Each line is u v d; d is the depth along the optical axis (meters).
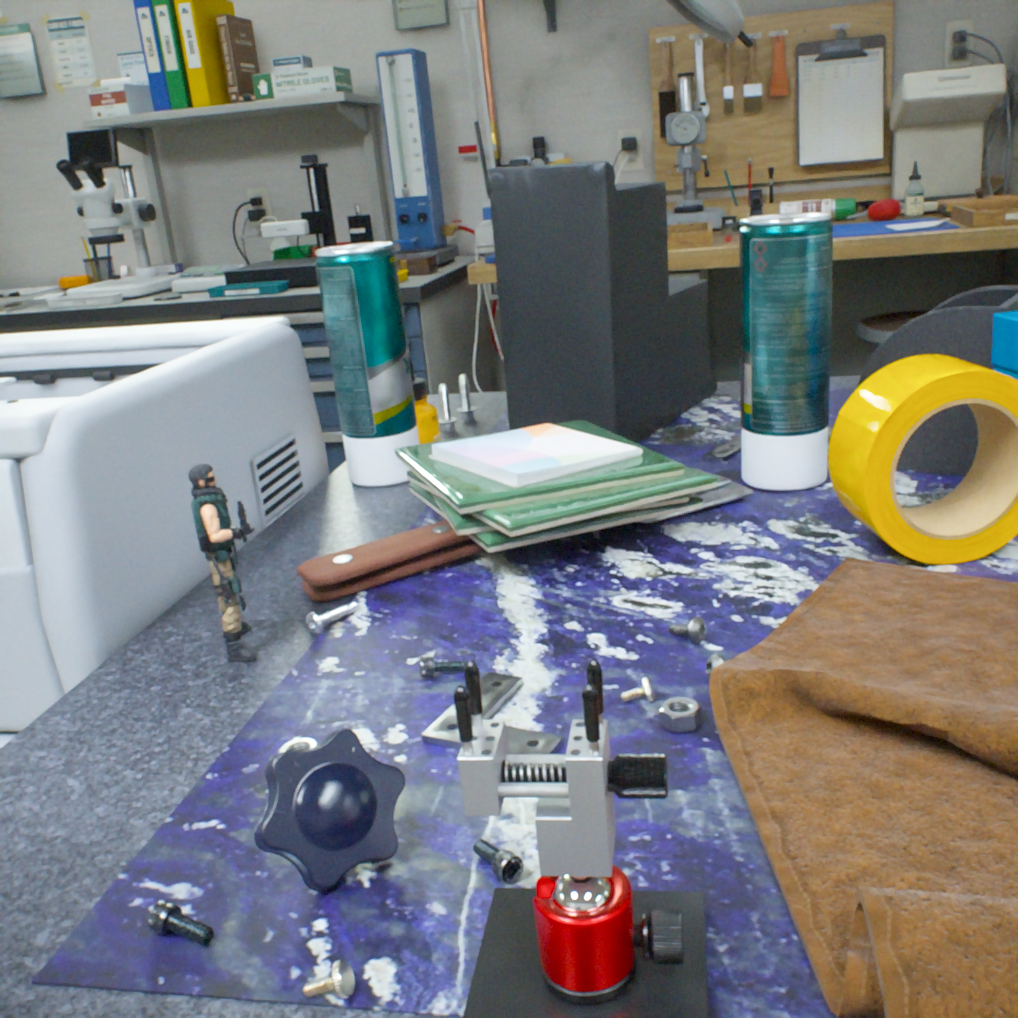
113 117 2.830
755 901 0.336
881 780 0.385
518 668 0.504
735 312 2.986
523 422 0.876
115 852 0.392
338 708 0.481
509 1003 0.296
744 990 0.301
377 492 0.806
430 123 2.777
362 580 0.612
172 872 0.376
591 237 0.788
